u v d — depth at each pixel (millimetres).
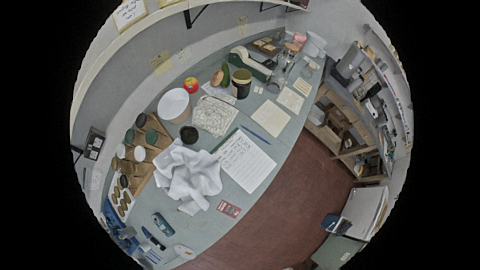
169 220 262
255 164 374
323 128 1181
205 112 393
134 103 304
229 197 331
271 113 458
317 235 806
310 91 537
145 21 65
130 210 219
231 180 355
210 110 405
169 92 390
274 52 624
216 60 570
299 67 615
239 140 402
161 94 405
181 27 265
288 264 581
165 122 415
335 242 488
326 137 1201
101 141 164
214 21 354
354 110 573
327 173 1209
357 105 567
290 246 775
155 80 345
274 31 806
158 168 250
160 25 190
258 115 450
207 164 343
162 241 200
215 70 540
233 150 388
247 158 380
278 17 672
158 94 398
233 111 430
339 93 608
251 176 357
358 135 1152
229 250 762
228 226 285
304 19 664
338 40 588
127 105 274
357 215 537
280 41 755
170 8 79
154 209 268
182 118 391
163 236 216
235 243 822
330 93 701
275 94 501
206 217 293
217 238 258
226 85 460
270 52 599
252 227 933
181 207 246
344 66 500
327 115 1201
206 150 387
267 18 595
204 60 496
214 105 415
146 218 236
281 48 689
